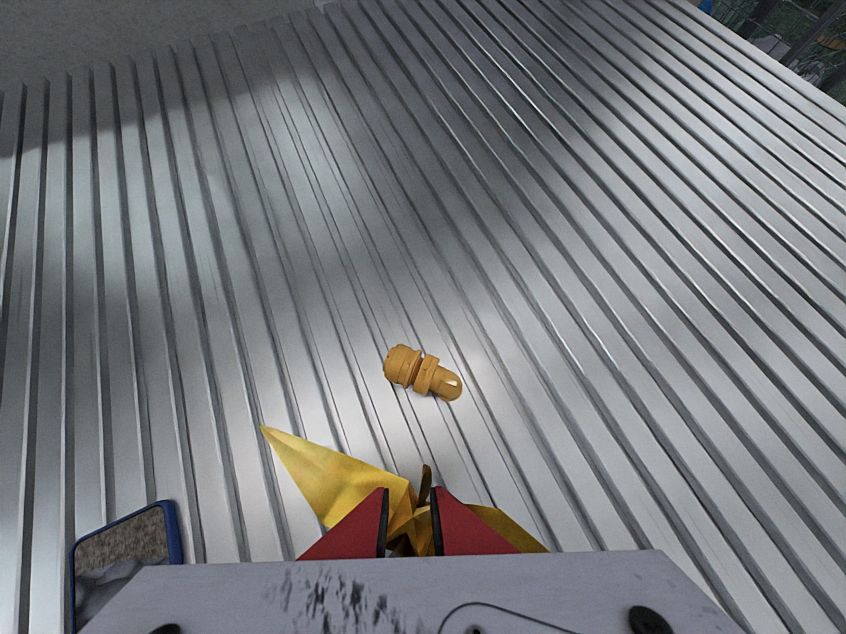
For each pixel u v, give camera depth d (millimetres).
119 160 394
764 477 241
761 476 241
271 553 229
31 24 510
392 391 272
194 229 345
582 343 285
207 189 383
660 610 54
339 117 418
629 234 330
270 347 291
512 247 327
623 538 228
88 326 302
